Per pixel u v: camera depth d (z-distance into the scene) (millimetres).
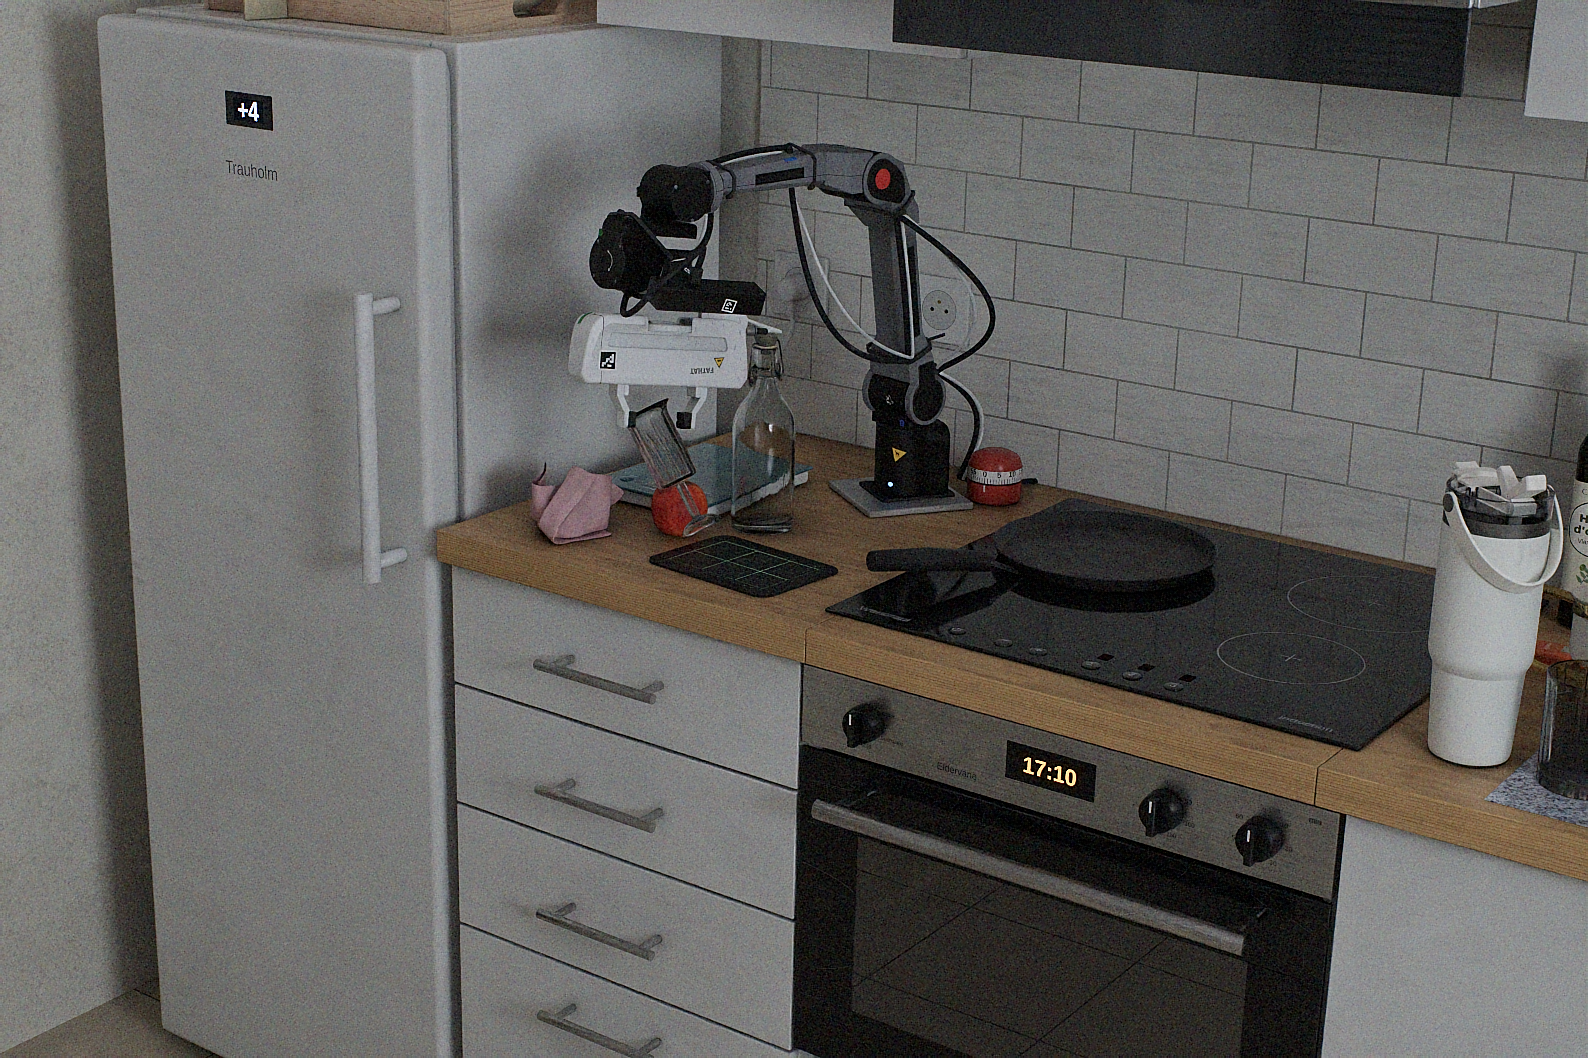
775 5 2586
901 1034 2483
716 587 2521
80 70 3082
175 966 3227
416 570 2754
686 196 2466
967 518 2778
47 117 3054
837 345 3053
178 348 2915
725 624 2465
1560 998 2031
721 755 2541
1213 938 2154
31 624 3194
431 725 2805
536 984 2803
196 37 2763
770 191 3059
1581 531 2422
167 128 2831
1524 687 2292
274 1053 3140
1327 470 2687
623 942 2640
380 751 2868
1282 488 2726
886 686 2387
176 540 3006
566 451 2900
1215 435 2761
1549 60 2106
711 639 2511
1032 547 2646
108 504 3261
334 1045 3059
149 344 2946
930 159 2903
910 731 2381
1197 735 2159
